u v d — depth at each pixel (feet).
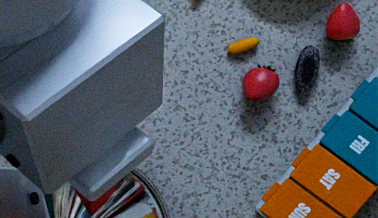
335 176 1.629
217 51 1.738
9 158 0.863
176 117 1.726
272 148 1.727
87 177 0.925
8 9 0.673
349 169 1.631
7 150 0.868
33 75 0.748
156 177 1.716
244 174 1.722
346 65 1.744
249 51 1.740
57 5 0.707
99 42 0.773
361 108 1.640
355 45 1.747
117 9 0.797
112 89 0.818
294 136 1.730
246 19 1.744
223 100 1.731
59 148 0.820
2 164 1.709
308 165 1.630
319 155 1.632
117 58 0.776
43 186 0.868
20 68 0.752
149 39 0.802
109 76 0.791
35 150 0.783
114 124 0.889
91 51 0.767
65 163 0.859
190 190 1.716
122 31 0.782
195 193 1.716
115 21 0.789
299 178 1.627
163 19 0.798
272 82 1.663
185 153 1.721
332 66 1.743
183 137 1.724
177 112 1.727
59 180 0.880
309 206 1.624
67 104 0.762
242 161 1.724
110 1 0.803
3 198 0.989
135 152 0.948
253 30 1.743
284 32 1.745
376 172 1.632
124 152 0.946
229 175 1.721
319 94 1.738
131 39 0.779
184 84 1.731
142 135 0.960
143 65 0.836
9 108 0.731
